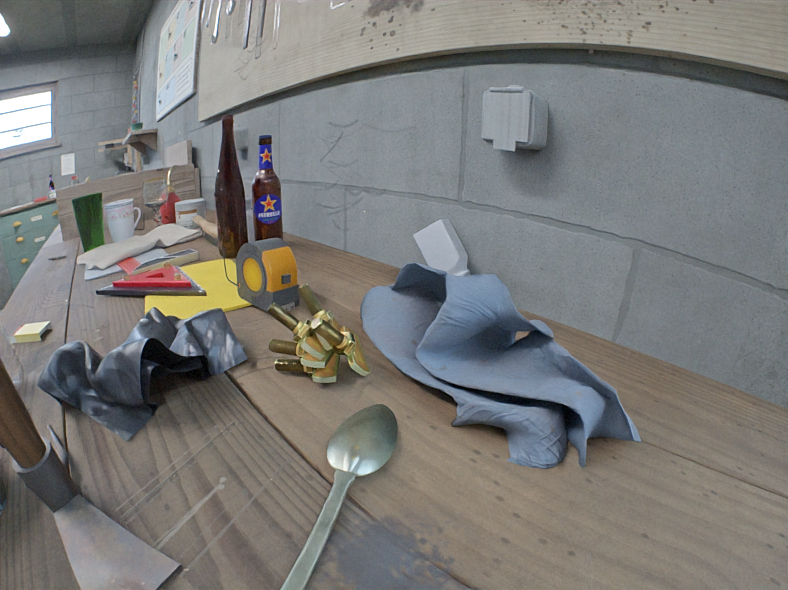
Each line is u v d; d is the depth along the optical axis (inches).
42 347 11.26
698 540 4.78
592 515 6.43
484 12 13.20
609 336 14.78
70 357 8.06
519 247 17.17
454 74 16.54
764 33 5.24
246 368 12.10
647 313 13.16
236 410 9.98
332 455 8.14
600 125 12.43
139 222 39.95
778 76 5.71
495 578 5.31
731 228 9.42
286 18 23.28
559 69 12.74
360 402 10.82
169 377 11.06
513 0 11.98
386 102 20.28
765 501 4.88
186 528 5.84
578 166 13.81
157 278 18.02
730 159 8.66
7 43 48.06
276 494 7.29
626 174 12.33
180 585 4.47
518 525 6.54
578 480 7.56
